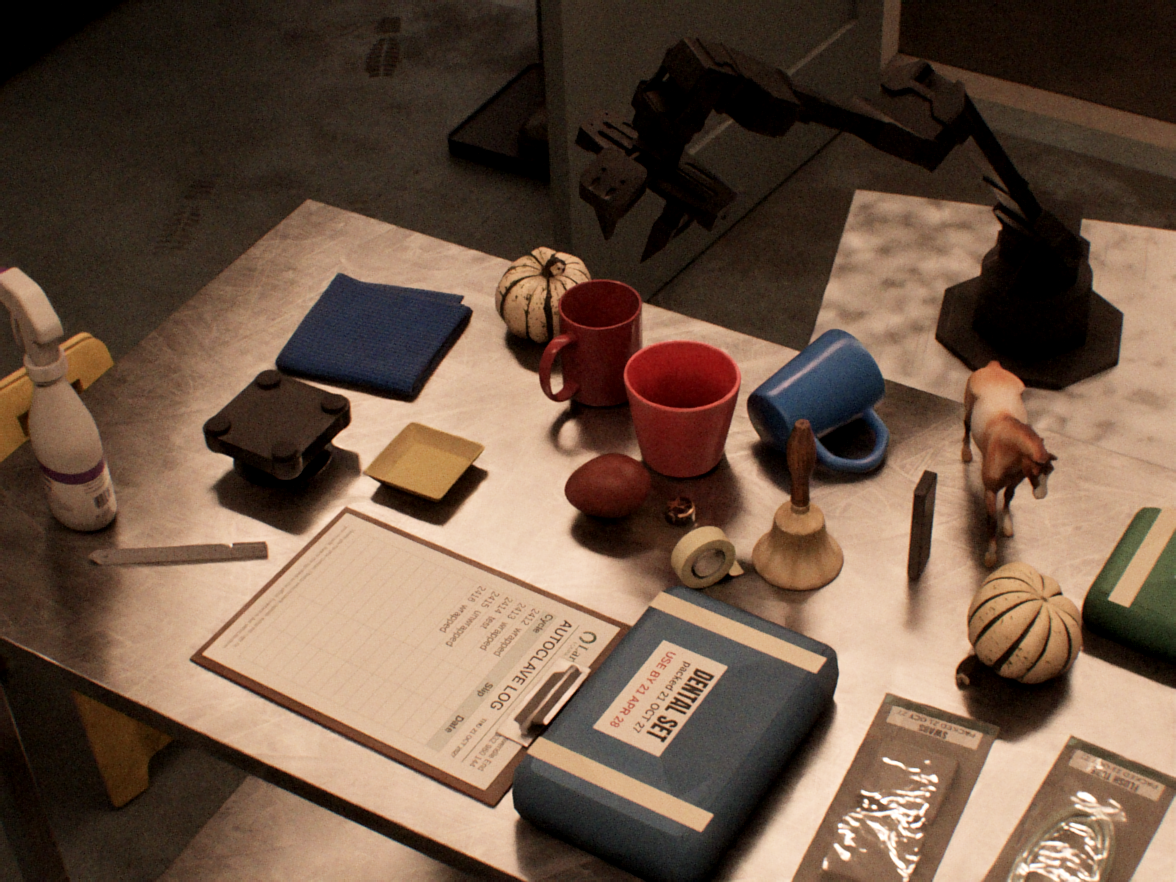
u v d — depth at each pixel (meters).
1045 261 2.130
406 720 1.661
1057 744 1.621
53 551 1.838
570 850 1.557
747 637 1.642
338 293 2.108
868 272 2.319
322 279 2.154
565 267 2.038
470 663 1.709
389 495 1.883
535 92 4.121
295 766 1.631
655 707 1.587
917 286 2.295
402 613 1.757
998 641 1.622
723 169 3.657
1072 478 1.870
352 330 2.063
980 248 2.349
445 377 2.017
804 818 1.573
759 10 3.577
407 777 1.619
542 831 1.572
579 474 1.823
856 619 1.739
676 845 1.488
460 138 3.993
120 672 1.717
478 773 1.615
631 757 1.550
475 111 4.058
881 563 1.792
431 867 2.409
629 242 3.468
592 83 3.179
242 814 2.479
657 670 1.617
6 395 2.489
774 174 3.838
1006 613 1.627
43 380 1.759
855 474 1.885
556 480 1.892
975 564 1.786
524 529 1.842
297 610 1.764
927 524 1.746
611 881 1.532
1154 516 1.760
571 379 1.964
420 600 1.769
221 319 2.105
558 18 3.042
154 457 1.936
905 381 2.163
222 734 1.660
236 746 1.649
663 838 1.492
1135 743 1.618
